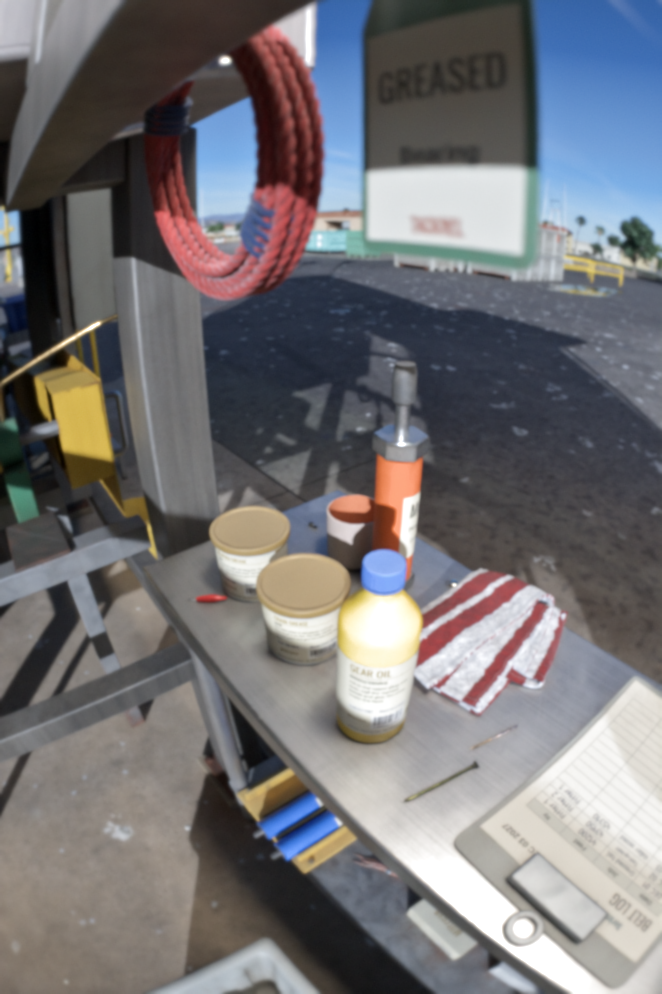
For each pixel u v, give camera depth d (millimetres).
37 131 175
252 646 584
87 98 138
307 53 336
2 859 866
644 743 420
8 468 817
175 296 627
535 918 274
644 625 1737
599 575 2040
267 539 627
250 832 1095
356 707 435
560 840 341
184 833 1071
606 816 353
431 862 343
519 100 98
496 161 113
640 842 318
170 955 743
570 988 210
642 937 231
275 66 161
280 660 565
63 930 735
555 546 2246
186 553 744
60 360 1166
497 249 125
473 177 121
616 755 414
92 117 167
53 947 681
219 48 113
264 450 3134
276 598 531
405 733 474
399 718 453
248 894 928
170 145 274
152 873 947
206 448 758
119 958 706
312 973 738
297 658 552
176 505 761
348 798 407
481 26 93
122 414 914
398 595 398
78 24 96
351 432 3386
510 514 2498
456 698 502
